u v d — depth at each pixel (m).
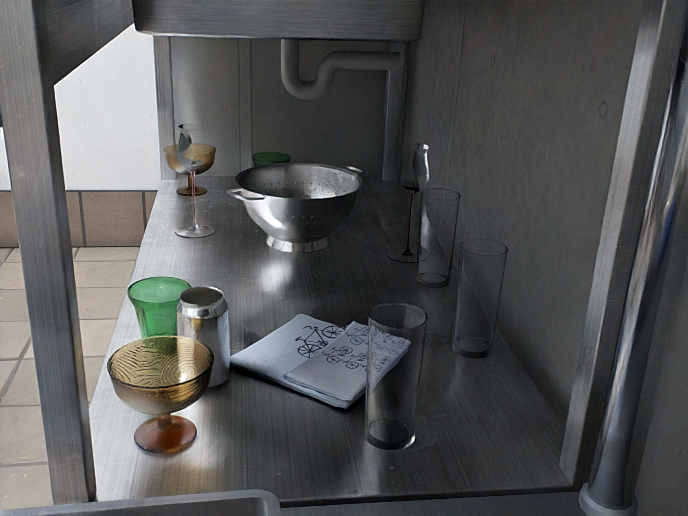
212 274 1.310
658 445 0.766
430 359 1.066
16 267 1.800
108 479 0.804
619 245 0.718
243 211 1.625
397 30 1.209
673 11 0.638
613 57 0.846
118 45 1.758
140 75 1.790
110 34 1.209
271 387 0.982
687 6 0.547
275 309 1.193
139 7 1.161
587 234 0.914
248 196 1.364
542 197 1.047
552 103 1.010
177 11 1.156
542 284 1.051
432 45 1.627
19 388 1.322
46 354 0.686
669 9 0.637
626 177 0.698
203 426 0.898
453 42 1.469
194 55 1.788
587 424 0.796
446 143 1.527
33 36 0.582
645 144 0.682
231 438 0.878
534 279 1.080
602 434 0.683
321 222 1.360
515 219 1.151
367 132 1.913
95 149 1.843
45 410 0.707
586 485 0.727
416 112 1.781
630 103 0.689
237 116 1.856
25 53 0.586
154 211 1.602
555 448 0.885
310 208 1.333
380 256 1.416
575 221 0.946
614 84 0.844
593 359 0.768
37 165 0.620
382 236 1.516
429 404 0.960
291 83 1.476
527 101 1.097
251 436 0.883
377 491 0.802
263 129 1.876
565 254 0.976
